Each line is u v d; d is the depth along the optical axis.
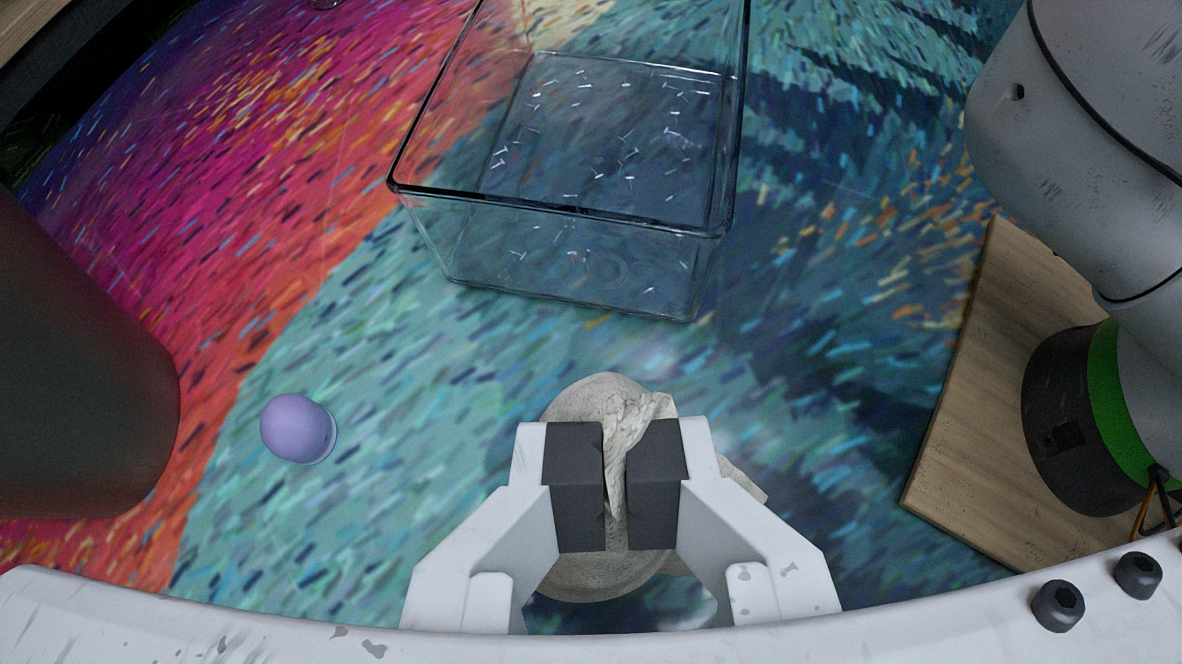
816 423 0.368
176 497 0.351
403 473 0.360
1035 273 0.397
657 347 0.391
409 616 0.062
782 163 0.451
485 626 0.061
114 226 0.451
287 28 0.551
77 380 0.263
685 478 0.084
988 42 0.527
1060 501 0.326
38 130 0.670
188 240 0.439
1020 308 0.385
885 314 0.397
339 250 0.427
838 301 0.402
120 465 0.310
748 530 0.073
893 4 0.546
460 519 0.349
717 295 0.405
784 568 0.066
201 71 0.534
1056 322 0.379
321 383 0.385
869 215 0.431
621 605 0.327
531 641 0.053
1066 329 0.364
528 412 0.376
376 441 0.369
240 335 0.401
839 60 0.503
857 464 0.356
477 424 0.373
